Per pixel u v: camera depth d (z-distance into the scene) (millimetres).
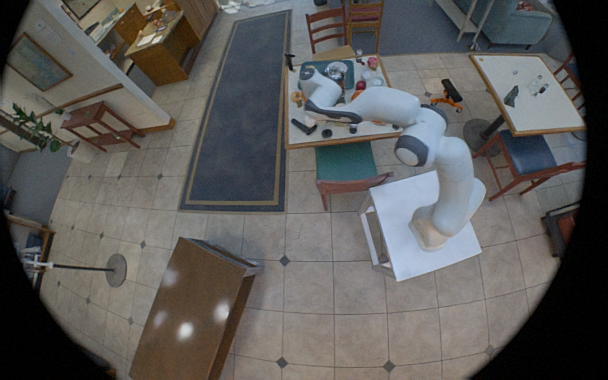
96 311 1598
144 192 2244
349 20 2246
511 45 2201
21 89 1803
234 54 3195
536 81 1066
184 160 2347
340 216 1704
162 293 1241
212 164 2234
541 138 1144
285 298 1467
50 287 1805
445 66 2245
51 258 2030
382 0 1934
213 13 3958
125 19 3574
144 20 4110
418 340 1116
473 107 1906
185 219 1972
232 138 2353
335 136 1246
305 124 1334
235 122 2463
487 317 1048
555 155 1427
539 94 1054
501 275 1159
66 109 2241
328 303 1391
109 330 1482
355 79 1438
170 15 2882
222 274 1252
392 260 866
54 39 1309
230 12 4081
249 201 1938
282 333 1335
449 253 815
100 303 1641
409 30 2687
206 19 3698
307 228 1712
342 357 1172
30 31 1182
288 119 1383
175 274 1299
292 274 1551
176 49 3242
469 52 2277
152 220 2038
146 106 2237
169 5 2836
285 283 1525
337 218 1702
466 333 1042
